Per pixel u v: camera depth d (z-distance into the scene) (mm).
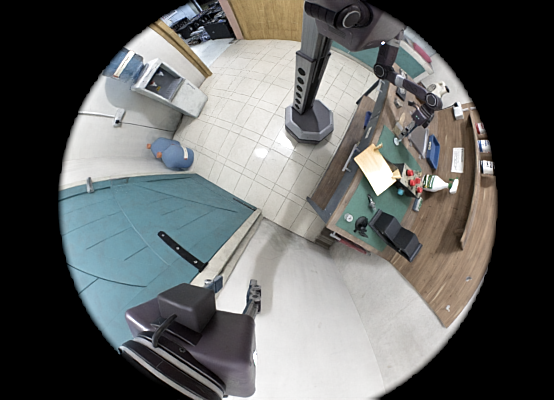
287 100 1174
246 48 957
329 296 684
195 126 1297
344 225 570
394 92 370
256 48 956
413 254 347
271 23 524
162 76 459
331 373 158
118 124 397
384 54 147
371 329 387
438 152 366
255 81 1127
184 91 781
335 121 1185
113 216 255
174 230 498
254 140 1306
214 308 68
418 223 492
